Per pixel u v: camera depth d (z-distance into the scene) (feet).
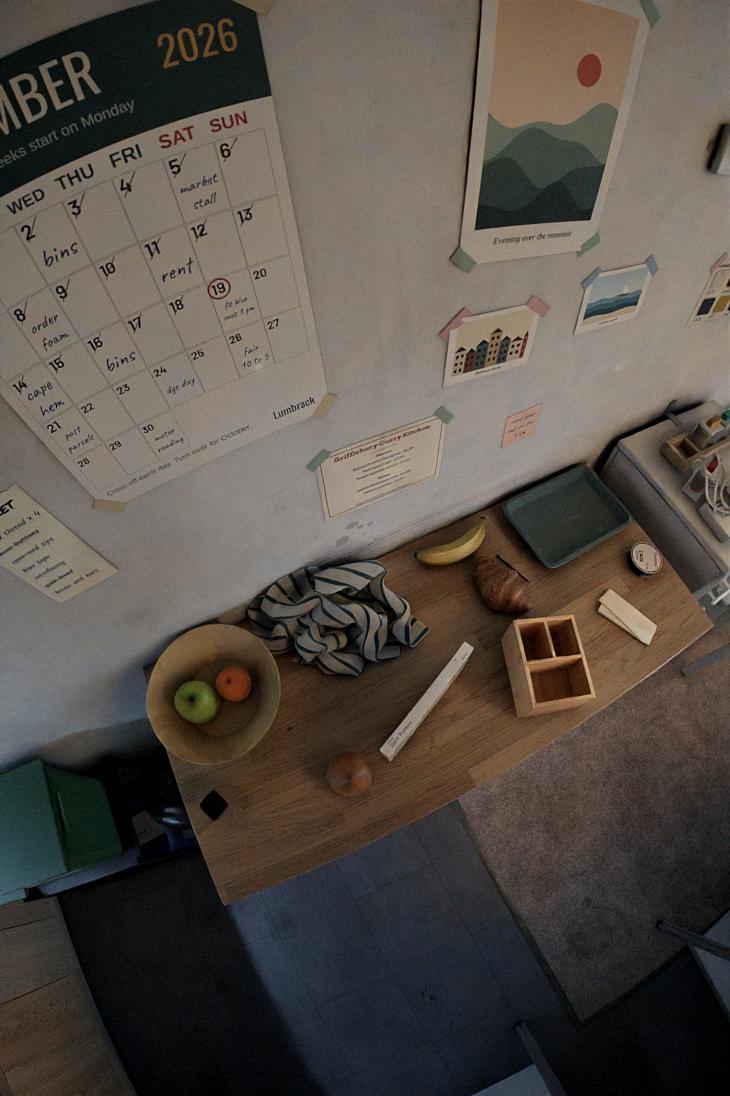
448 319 1.592
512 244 1.384
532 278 1.566
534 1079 2.836
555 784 4.868
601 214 1.384
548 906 4.242
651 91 0.944
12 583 1.598
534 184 1.191
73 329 0.997
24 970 3.042
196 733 2.442
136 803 4.811
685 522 2.755
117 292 0.983
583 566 2.863
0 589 1.584
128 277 0.966
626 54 0.813
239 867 2.154
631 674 2.523
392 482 2.341
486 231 1.304
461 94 0.868
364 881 4.507
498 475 2.807
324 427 1.803
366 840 2.208
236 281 1.126
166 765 3.582
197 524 1.916
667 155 1.197
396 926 4.261
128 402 1.277
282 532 2.269
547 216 1.322
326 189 1.003
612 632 2.650
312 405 1.669
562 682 2.508
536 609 2.747
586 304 1.799
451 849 4.624
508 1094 2.784
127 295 1.004
